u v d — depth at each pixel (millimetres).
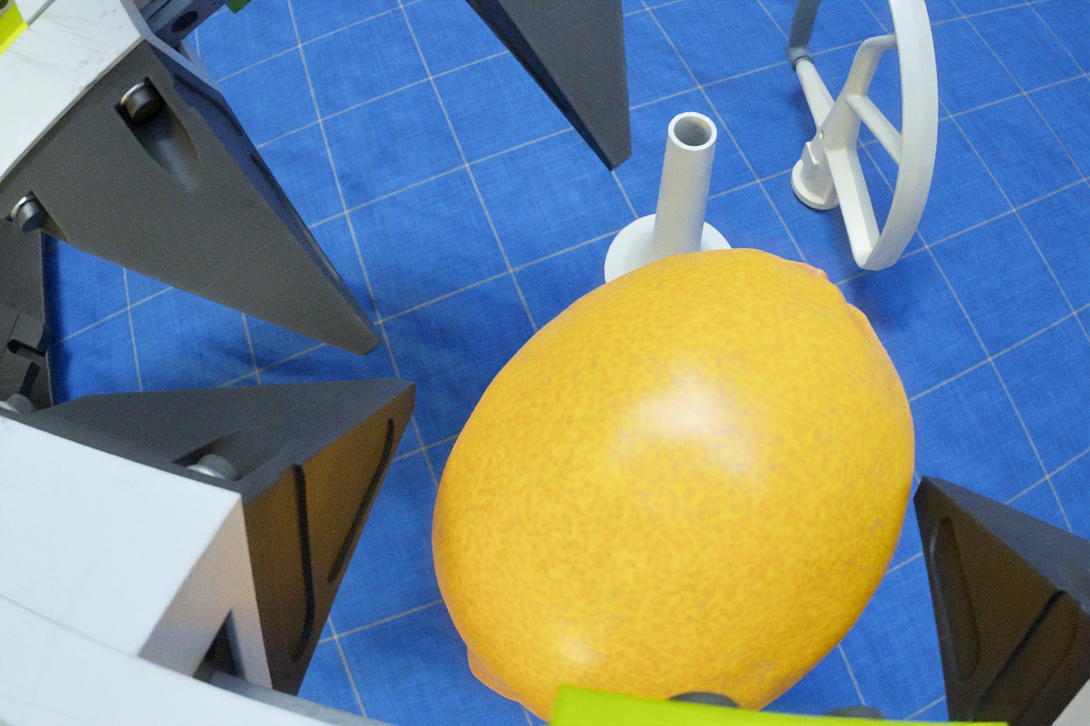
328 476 91
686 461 107
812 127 460
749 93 470
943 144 453
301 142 472
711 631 105
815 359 113
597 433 111
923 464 383
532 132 465
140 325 432
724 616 105
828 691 345
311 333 131
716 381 110
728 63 480
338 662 360
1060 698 70
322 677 358
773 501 104
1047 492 372
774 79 474
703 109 467
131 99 111
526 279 430
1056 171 445
